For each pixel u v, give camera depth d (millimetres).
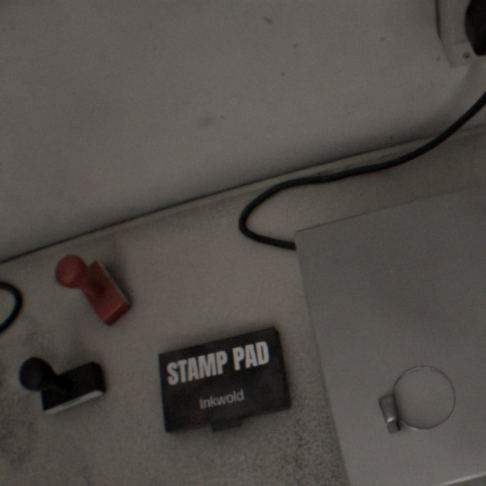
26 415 458
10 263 511
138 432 455
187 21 350
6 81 333
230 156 499
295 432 458
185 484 441
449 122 551
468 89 511
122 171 466
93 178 460
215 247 516
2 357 477
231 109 445
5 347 480
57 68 342
